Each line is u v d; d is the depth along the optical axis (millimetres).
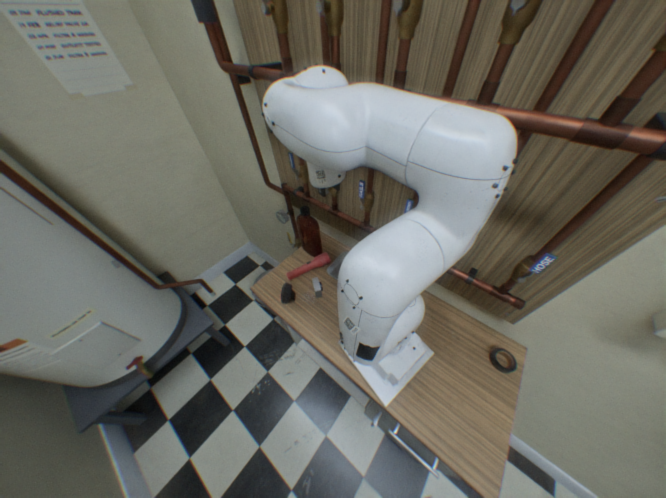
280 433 1075
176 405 1154
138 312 888
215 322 1465
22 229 571
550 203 367
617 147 231
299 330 629
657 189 286
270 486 954
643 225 314
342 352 587
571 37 257
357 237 781
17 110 746
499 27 286
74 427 916
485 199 173
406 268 180
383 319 194
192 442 1053
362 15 372
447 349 591
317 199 794
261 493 940
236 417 1118
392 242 189
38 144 809
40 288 614
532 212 391
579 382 576
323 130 202
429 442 463
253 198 1214
